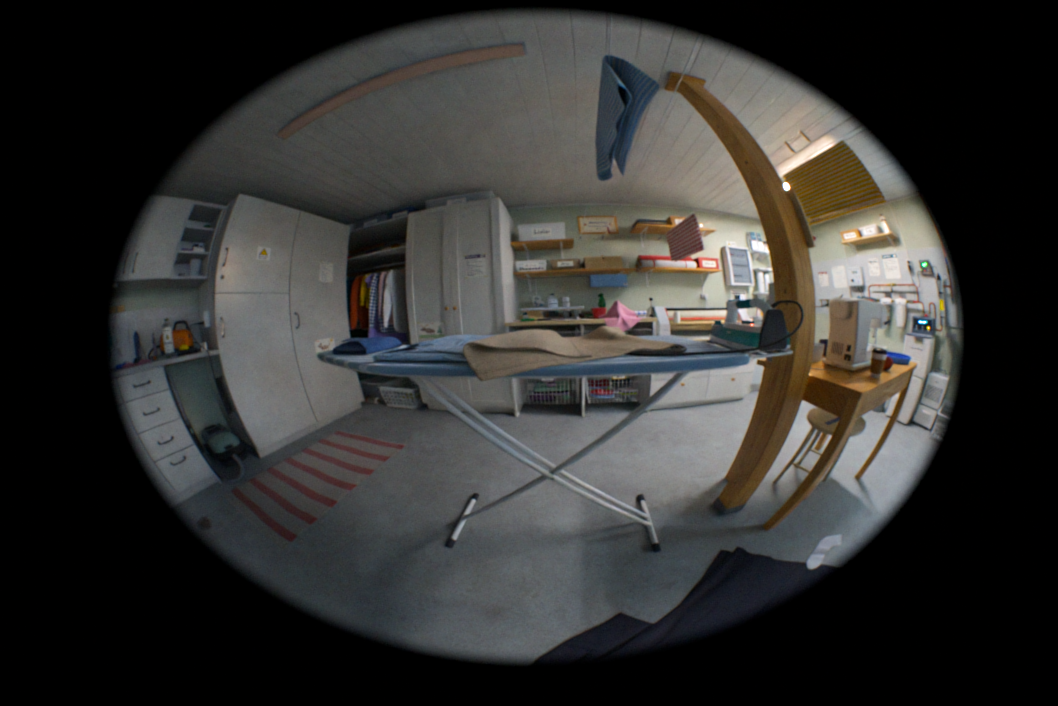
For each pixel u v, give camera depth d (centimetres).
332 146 67.2
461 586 32.0
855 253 100.3
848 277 120.6
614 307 172.6
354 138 67.7
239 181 49.5
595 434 148.5
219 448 50.8
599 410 189.1
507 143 104.9
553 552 52.2
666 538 50.9
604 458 118.3
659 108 58.4
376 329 196.9
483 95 55.2
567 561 46.7
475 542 57.2
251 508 33.0
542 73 39.4
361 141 73.0
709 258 184.6
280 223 97.7
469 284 174.3
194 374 63.4
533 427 165.0
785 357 48.4
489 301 174.7
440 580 33.6
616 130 37.1
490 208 163.5
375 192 142.9
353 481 85.5
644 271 207.4
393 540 51.0
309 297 140.0
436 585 30.5
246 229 72.1
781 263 45.6
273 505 44.3
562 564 45.3
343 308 177.3
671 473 94.3
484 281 172.8
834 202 34.1
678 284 211.5
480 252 169.8
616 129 36.8
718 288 206.7
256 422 83.4
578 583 34.6
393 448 127.1
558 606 23.4
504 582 36.0
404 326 202.2
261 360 98.1
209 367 73.6
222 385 67.7
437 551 49.4
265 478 61.1
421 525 63.7
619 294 219.4
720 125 36.4
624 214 205.8
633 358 39.5
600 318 173.7
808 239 38.0
